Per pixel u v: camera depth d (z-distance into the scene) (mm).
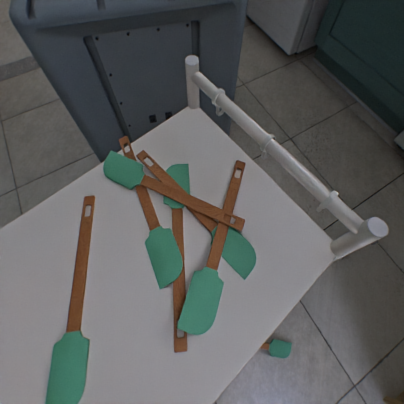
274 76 1262
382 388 699
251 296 330
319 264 349
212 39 648
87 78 654
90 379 289
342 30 1064
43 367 294
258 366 719
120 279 338
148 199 384
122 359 298
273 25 1276
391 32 906
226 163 422
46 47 551
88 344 300
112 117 792
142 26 585
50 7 502
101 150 870
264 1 1262
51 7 502
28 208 930
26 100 1173
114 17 532
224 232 357
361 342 748
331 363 724
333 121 1133
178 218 372
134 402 280
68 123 1113
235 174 413
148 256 352
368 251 870
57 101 1172
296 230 371
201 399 281
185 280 338
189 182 402
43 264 346
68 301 325
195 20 630
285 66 1297
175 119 464
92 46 620
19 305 323
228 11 587
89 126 768
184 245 359
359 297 803
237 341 307
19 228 368
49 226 370
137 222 374
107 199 390
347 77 1190
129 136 920
